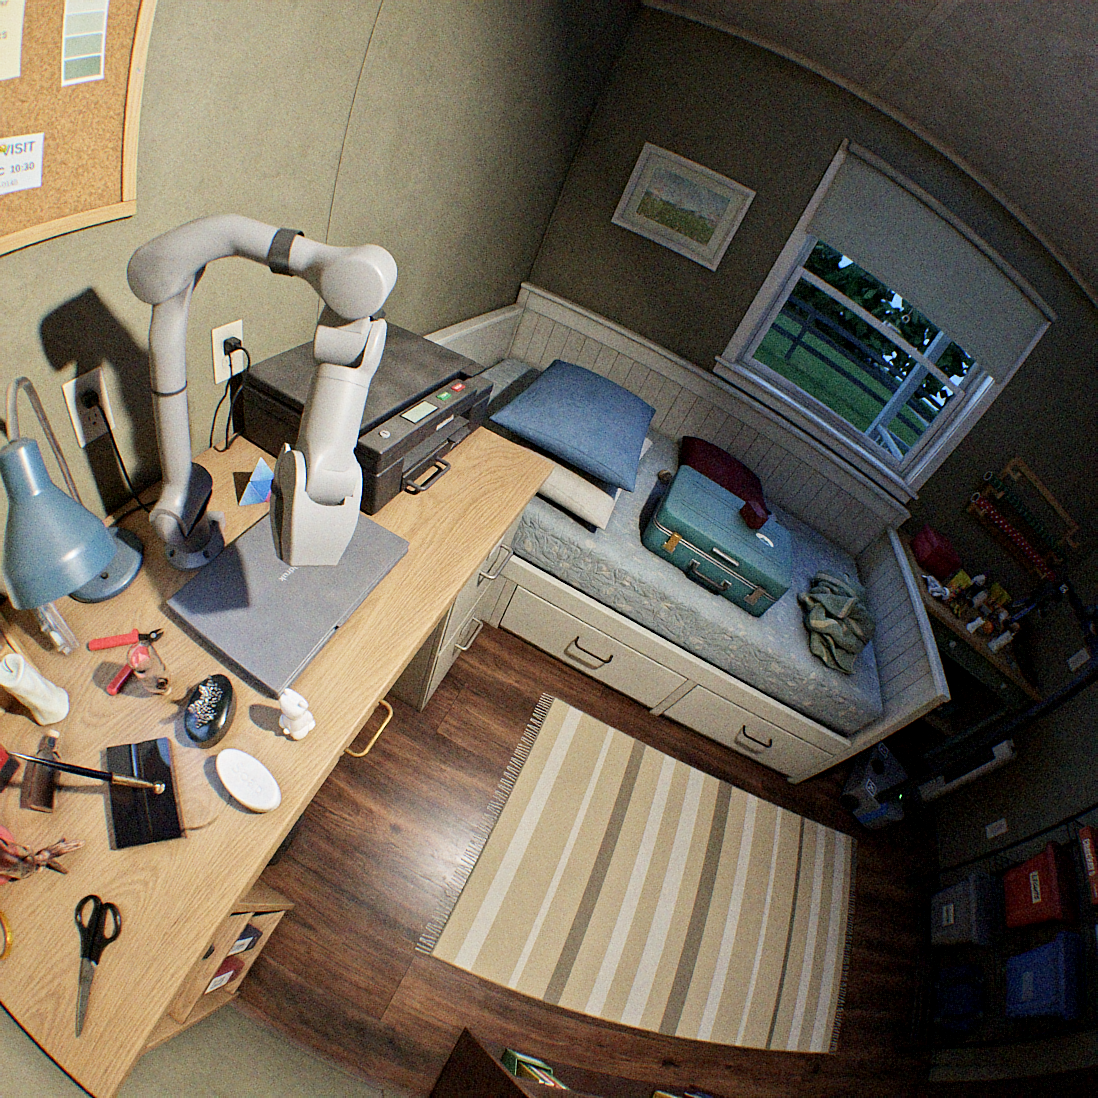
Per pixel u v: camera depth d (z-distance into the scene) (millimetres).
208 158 406
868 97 890
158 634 505
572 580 1402
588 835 1239
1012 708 1515
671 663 1420
